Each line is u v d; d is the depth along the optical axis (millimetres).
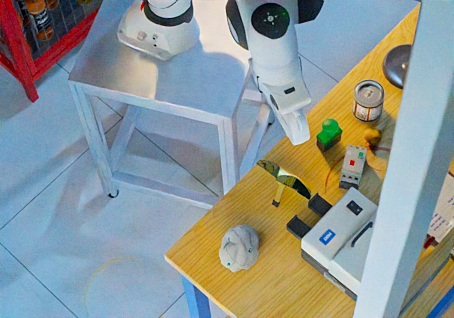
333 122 2222
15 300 3052
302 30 3503
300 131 1858
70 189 3233
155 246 3125
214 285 2138
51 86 3428
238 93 2560
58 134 3334
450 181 2232
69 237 3150
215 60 2612
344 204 2103
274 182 2252
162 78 2591
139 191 3101
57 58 3342
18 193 3232
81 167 3270
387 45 2422
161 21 2523
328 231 2070
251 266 2156
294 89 1804
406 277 1444
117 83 2589
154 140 3309
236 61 2608
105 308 3031
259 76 1804
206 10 2692
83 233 3155
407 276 1445
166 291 3051
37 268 3102
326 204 2197
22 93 3419
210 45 2635
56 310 3033
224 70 2596
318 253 2056
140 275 3080
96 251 3124
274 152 2289
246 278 2143
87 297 3050
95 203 3205
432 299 2103
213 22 2671
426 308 2094
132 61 2620
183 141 3303
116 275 3082
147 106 2602
